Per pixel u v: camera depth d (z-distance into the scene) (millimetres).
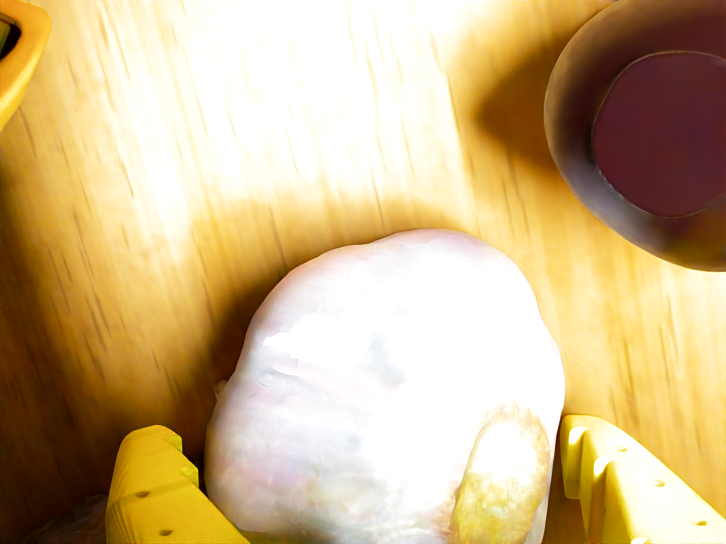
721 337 218
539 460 203
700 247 174
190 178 237
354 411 188
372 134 222
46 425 272
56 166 245
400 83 217
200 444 261
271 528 190
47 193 248
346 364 190
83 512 269
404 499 189
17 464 279
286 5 217
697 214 170
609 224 181
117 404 264
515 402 200
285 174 230
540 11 205
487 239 224
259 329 199
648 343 223
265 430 190
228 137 231
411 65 215
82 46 232
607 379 228
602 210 179
